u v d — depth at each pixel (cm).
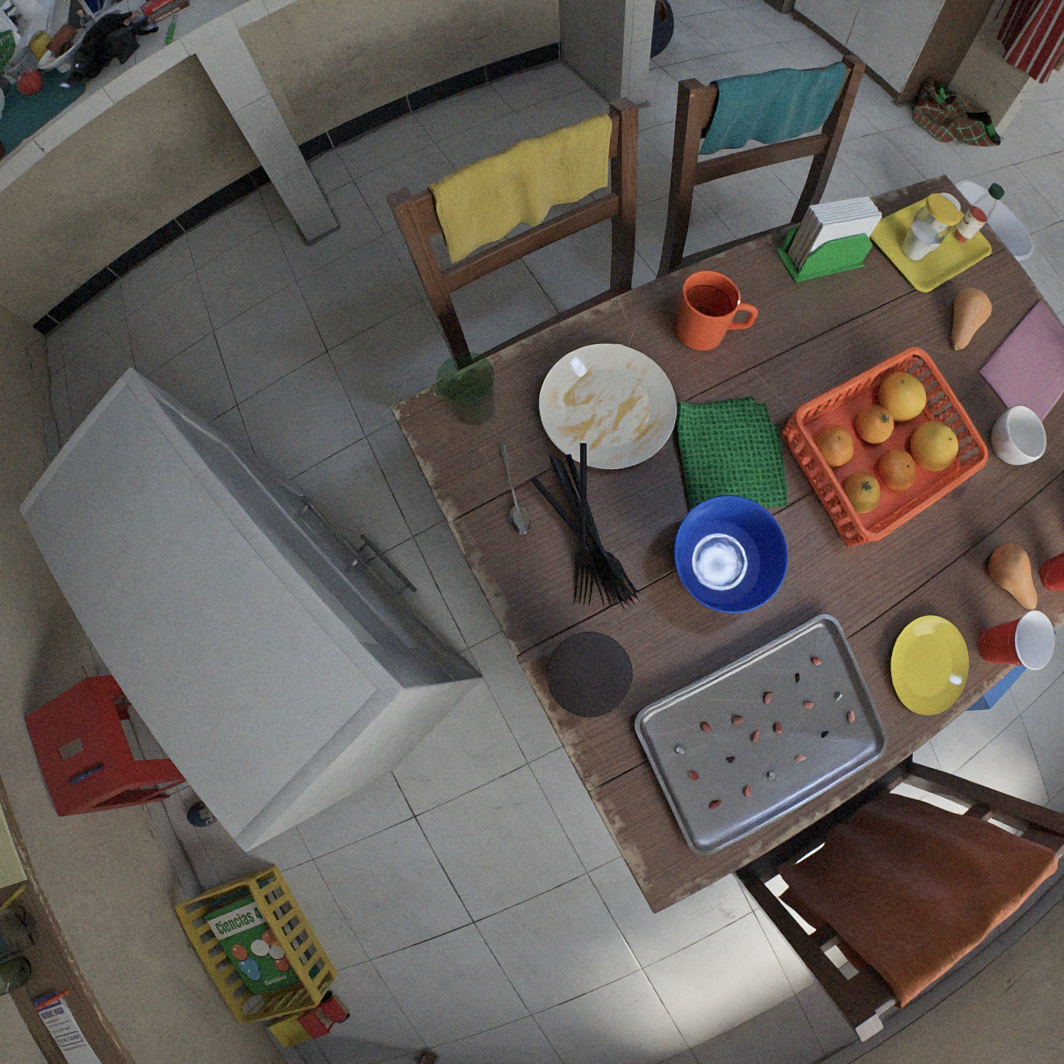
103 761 109.3
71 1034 66.1
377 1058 131.8
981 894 55.2
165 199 172.6
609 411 81.7
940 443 70.6
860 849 84.8
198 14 93.7
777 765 71.4
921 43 144.8
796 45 188.8
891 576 74.8
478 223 86.1
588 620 77.4
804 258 81.0
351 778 100.9
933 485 75.4
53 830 106.8
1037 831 58.4
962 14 129.1
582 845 140.9
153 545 83.6
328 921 141.4
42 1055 65.7
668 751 73.1
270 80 151.6
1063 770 129.1
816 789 69.5
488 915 139.1
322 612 79.3
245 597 80.6
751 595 72.9
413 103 188.5
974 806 73.9
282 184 154.3
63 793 108.6
